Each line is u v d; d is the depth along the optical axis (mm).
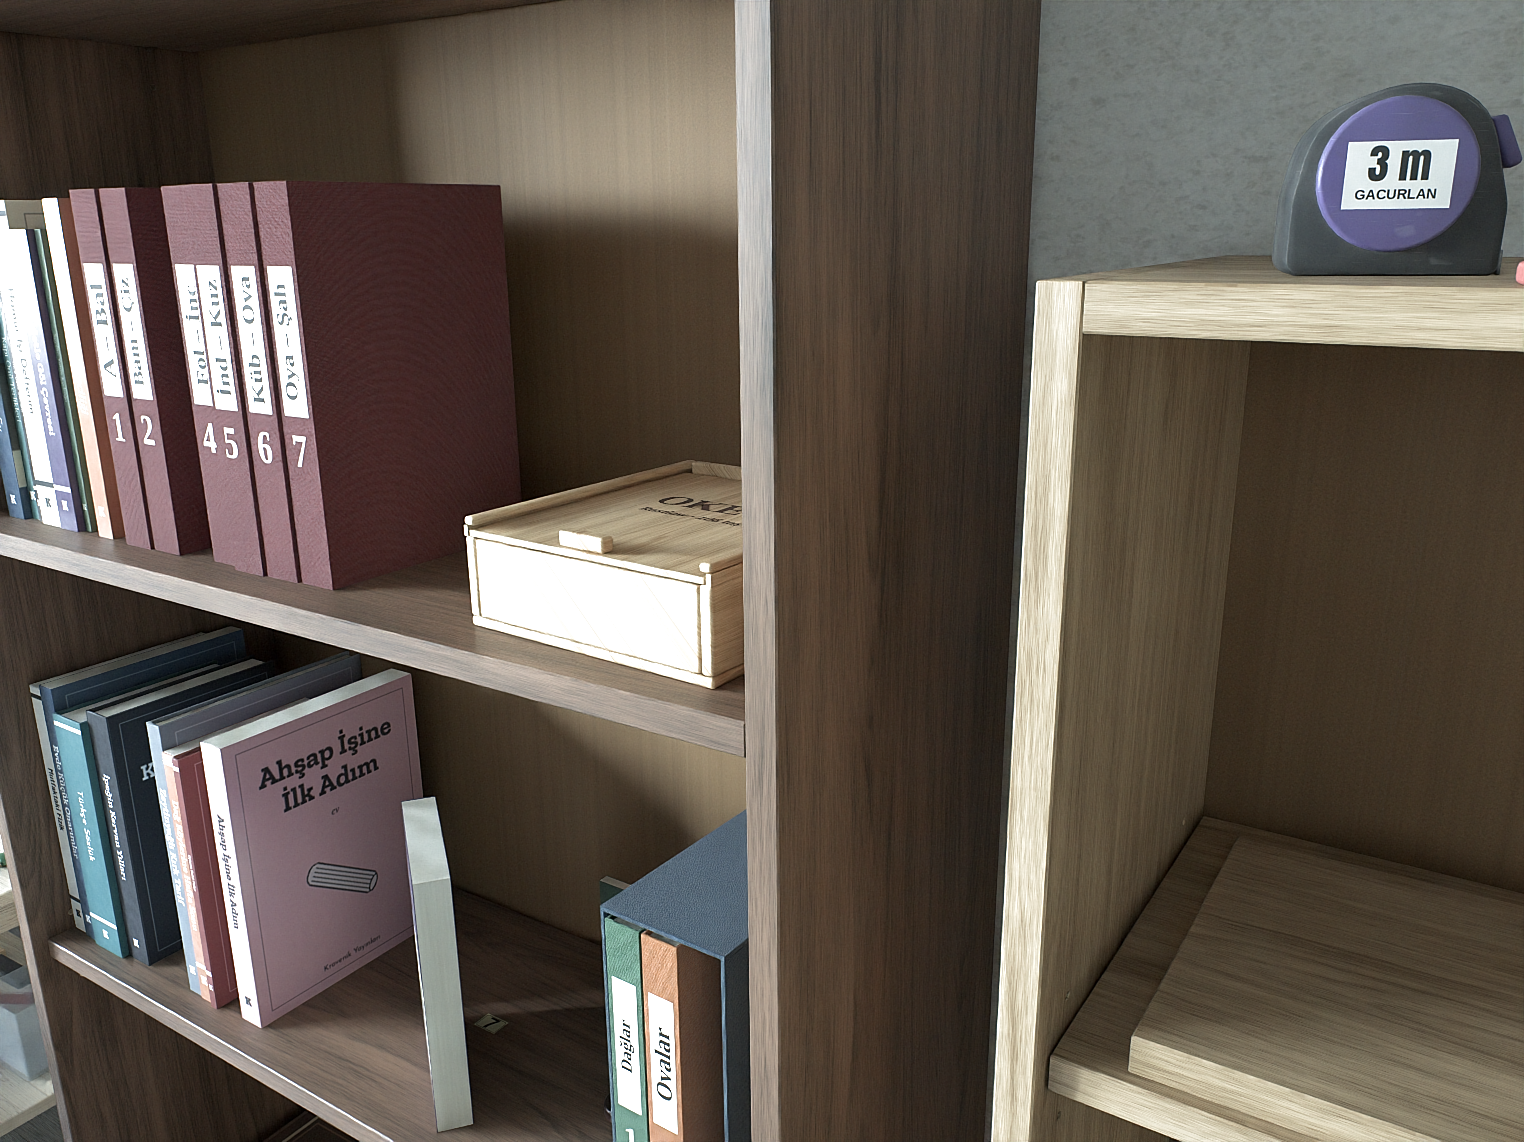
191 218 744
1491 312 357
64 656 1058
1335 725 678
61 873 1084
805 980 605
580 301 906
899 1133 743
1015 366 718
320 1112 883
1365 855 679
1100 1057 519
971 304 652
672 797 978
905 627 643
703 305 845
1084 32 680
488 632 681
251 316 737
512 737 1069
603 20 834
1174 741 641
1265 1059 490
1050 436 441
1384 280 401
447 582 776
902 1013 718
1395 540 639
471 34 902
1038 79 700
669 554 619
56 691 1012
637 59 826
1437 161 409
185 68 1071
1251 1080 480
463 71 915
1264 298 390
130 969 1035
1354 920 585
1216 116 653
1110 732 533
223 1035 949
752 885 576
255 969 944
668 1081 699
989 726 770
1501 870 649
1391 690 658
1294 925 581
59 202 827
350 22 925
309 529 760
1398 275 427
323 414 737
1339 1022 512
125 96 1032
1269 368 652
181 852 955
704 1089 714
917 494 631
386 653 689
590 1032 947
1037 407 441
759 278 493
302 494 756
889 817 661
